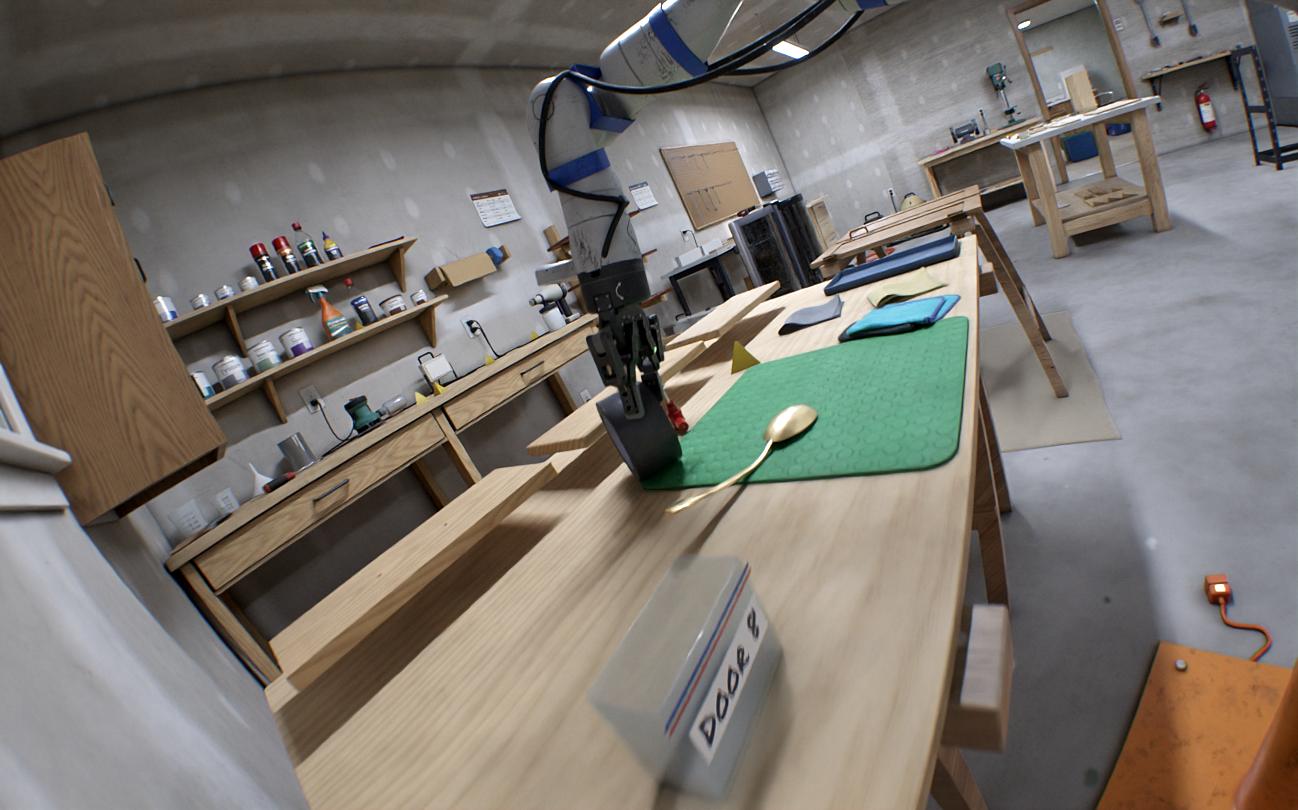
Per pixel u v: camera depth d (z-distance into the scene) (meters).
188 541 1.134
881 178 5.866
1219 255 1.700
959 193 1.851
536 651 0.369
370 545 1.984
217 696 0.705
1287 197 1.763
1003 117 4.770
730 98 5.569
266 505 1.270
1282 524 0.667
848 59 5.357
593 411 0.756
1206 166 2.940
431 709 0.348
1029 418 1.484
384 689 0.398
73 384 0.579
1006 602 0.902
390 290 2.238
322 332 1.970
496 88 2.906
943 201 1.823
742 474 0.471
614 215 0.484
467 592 0.518
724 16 0.378
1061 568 0.943
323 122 2.049
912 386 0.494
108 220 0.635
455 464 1.866
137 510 1.144
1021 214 4.243
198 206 1.609
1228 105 3.307
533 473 0.588
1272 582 0.600
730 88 5.633
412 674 0.405
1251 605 0.600
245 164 1.764
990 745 0.206
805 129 6.065
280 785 0.635
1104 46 6.655
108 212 0.635
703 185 4.615
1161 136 3.894
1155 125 3.882
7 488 0.327
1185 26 3.213
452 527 0.531
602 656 0.333
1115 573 0.851
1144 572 0.810
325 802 0.280
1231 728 0.465
